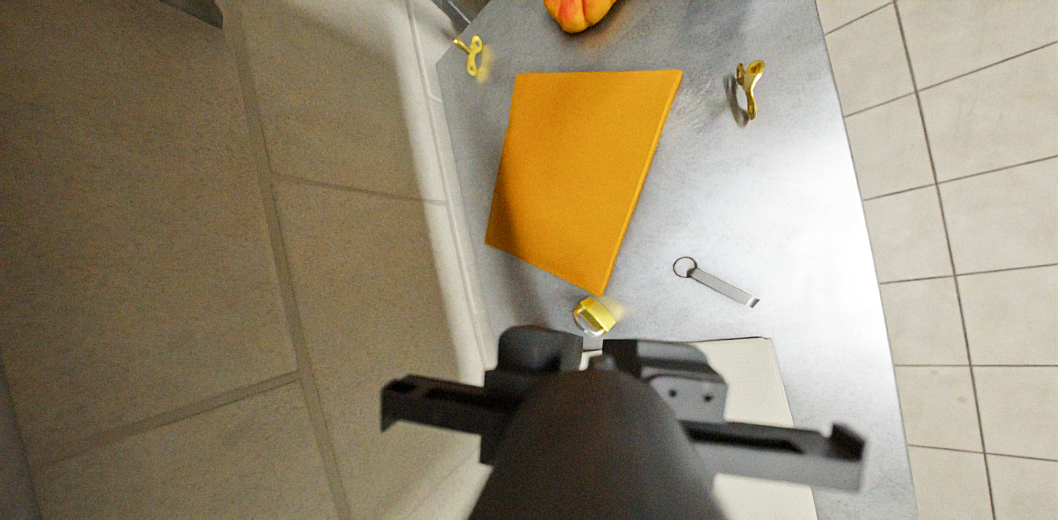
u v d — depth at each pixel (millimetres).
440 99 439
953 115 609
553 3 268
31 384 126
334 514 220
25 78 138
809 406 212
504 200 358
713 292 243
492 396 87
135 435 148
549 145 309
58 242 139
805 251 203
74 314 139
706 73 224
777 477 66
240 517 176
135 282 158
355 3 331
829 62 182
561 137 299
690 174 241
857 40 681
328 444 229
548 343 94
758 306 225
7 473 107
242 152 214
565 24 268
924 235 661
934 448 693
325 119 277
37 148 138
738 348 234
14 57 136
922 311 678
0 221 126
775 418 224
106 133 158
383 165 328
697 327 255
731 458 67
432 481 303
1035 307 576
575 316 256
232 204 204
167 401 160
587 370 67
